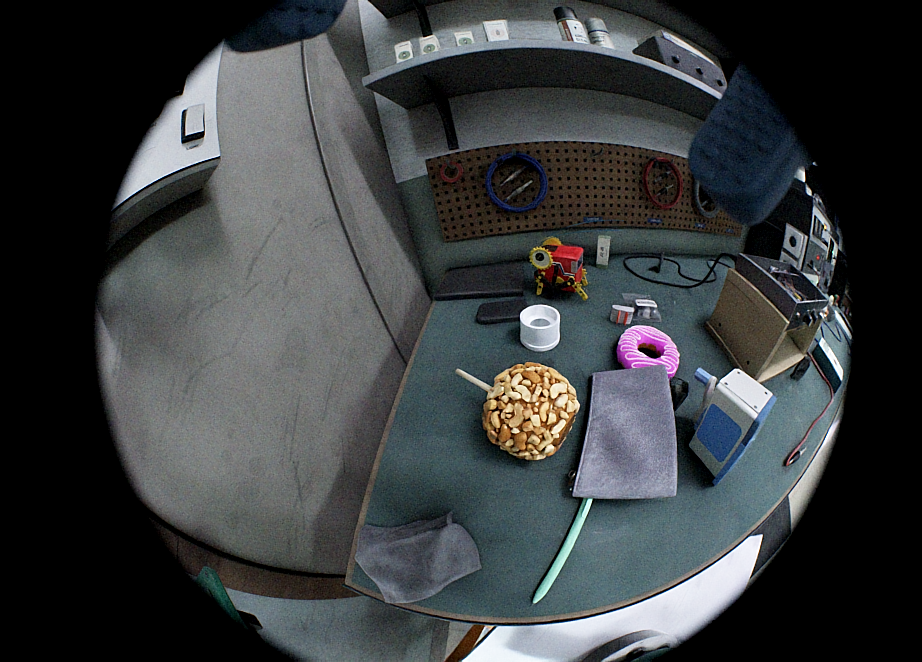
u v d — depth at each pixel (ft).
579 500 0.552
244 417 0.462
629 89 0.822
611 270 1.676
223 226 0.397
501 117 1.336
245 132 0.340
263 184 0.530
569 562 0.390
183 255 0.257
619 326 1.151
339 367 1.020
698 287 1.266
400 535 0.500
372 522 0.575
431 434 0.869
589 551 0.401
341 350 1.052
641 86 0.700
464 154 1.520
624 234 1.833
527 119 1.324
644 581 0.232
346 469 0.902
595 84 0.898
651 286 1.396
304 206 0.785
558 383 0.616
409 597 0.301
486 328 1.367
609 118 1.173
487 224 1.895
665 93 0.648
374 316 1.392
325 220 0.941
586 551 0.404
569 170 1.510
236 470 0.357
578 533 0.450
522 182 1.632
